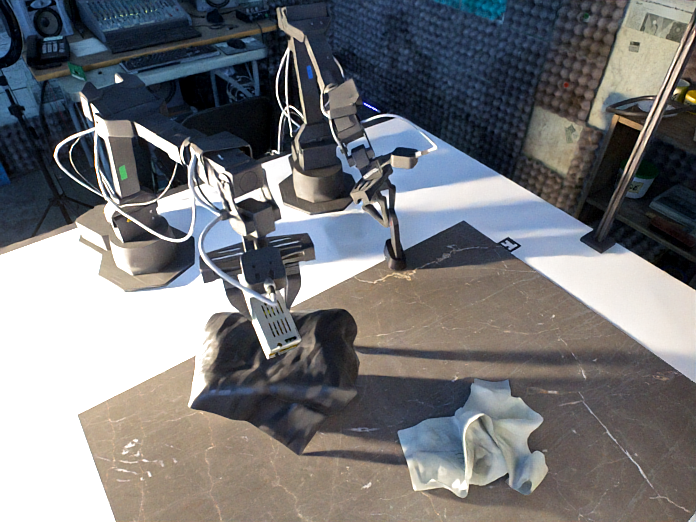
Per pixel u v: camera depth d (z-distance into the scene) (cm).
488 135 281.2
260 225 59.8
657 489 73.2
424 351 92.0
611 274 108.3
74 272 106.3
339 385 73.1
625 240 206.6
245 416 75.6
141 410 82.0
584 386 86.7
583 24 213.4
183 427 79.9
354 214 123.0
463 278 106.5
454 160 142.9
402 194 129.7
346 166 139.6
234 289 64.5
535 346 93.1
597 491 73.0
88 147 279.1
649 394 85.5
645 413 82.8
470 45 264.9
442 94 297.1
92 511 70.0
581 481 74.1
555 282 106.2
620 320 98.4
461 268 108.9
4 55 172.4
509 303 101.3
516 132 264.9
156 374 87.4
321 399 73.1
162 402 83.2
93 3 245.7
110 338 93.2
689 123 173.2
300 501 71.5
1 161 278.6
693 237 174.4
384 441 78.7
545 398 84.8
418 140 151.3
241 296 65.2
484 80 272.2
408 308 99.9
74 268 107.2
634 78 206.5
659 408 83.5
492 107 272.7
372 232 117.9
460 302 101.3
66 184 278.7
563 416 82.3
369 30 328.5
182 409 82.3
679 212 187.5
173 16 251.1
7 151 277.6
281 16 105.8
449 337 94.5
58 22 237.2
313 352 76.1
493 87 265.7
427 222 121.1
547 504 71.6
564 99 232.2
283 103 329.2
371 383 86.7
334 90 98.6
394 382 86.9
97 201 266.9
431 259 110.9
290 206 124.3
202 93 329.3
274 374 73.9
